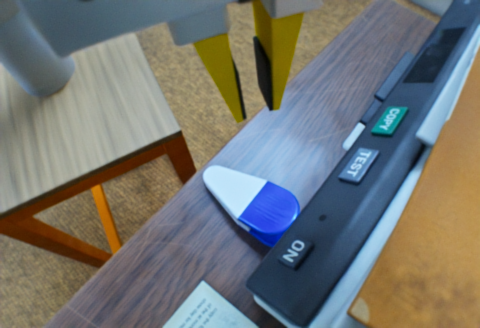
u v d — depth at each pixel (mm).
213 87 1323
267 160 335
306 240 177
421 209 143
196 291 279
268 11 100
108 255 777
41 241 515
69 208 1120
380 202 173
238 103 140
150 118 454
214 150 1198
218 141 1214
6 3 345
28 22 384
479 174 149
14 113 470
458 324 121
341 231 169
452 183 148
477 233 137
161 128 446
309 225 184
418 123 194
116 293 283
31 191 412
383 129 202
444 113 176
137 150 435
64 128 453
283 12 99
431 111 177
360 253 165
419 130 173
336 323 135
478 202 143
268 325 267
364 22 417
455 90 182
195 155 1193
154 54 1418
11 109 474
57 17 70
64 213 1112
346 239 166
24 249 1058
